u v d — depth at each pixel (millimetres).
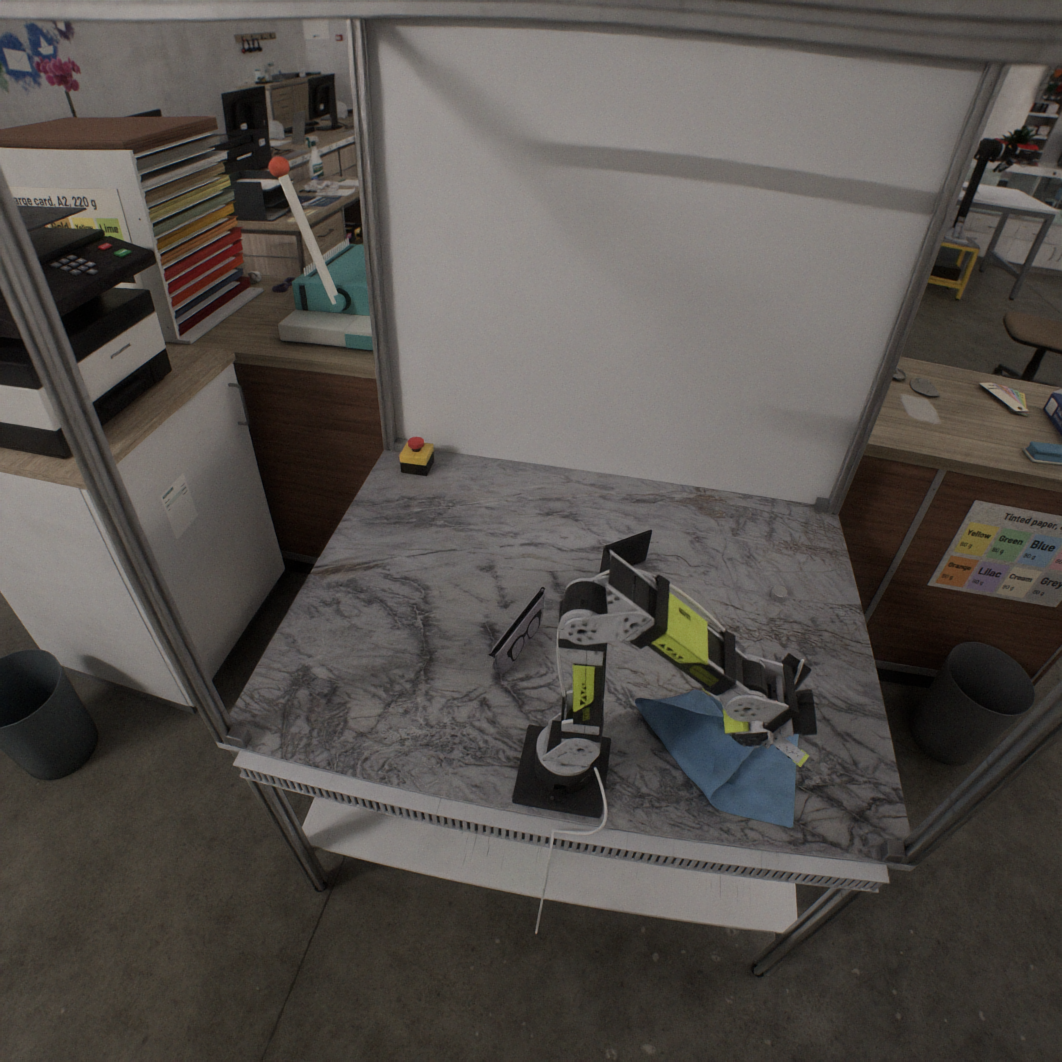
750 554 1474
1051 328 3485
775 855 952
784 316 1338
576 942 1494
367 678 1188
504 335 1494
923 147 1073
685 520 1557
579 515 1558
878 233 1187
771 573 1429
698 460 1609
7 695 1720
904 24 330
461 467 1686
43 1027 1286
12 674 1718
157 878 1547
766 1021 1353
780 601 1363
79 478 1316
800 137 1110
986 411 1748
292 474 2099
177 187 1752
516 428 1650
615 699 1172
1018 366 4152
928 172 1097
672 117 1135
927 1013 1359
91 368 1372
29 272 558
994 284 5547
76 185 1607
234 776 1790
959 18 320
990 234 5839
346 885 1578
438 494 1600
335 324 1833
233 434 1864
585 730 917
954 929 1498
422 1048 1303
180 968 1391
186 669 927
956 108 1024
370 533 1486
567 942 1494
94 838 1610
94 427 674
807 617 1332
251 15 381
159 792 1730
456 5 361
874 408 1401
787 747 922
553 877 1406
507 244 1355
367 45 1136
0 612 2192
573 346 1480
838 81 1038
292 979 1395
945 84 1006
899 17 328
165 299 1788
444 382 1602
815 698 1177
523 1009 1373
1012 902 1546
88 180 1591
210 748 1852
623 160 1203
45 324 582
